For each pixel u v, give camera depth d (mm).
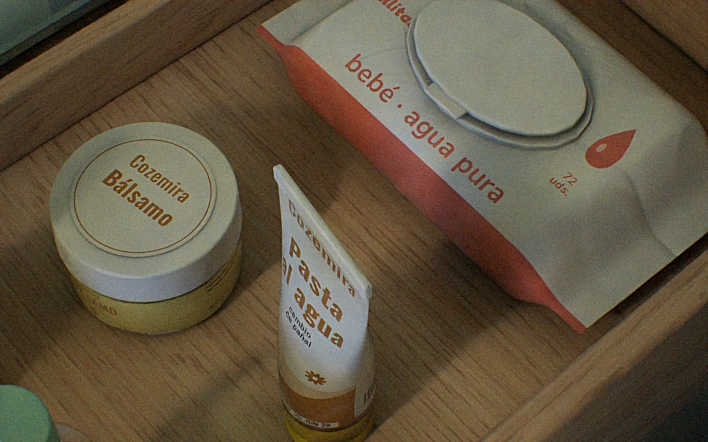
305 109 699
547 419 523
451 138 631
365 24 663
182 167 616
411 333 636
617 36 723
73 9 700
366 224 665
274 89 705
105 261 593
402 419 614
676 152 635
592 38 664
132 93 704
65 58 659
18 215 667
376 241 660
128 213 604
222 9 710
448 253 657
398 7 668
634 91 645
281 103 700
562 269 616
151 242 597
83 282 607
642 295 645
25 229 663
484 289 647
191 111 698
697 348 582
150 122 630
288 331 549
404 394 620
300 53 664
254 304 643
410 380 624
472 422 613
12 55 699
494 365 628
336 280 509
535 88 634
